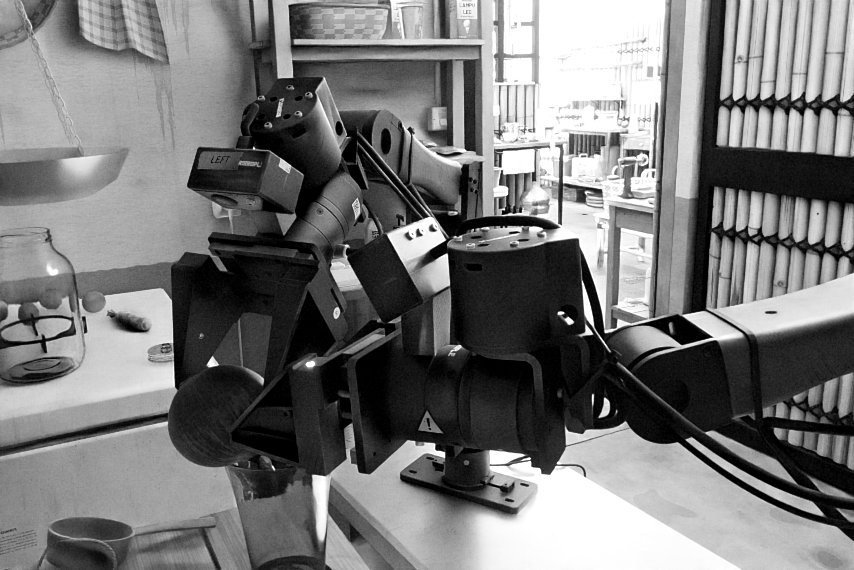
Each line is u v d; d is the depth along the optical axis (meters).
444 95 2.367
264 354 2.275
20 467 1.277
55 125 1.894
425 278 0.446
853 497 2.503
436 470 1.111
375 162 0.672
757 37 2.585
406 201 0.680
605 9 8.471
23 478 1.283
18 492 1.284
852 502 0.397
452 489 1.052
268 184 0.526
